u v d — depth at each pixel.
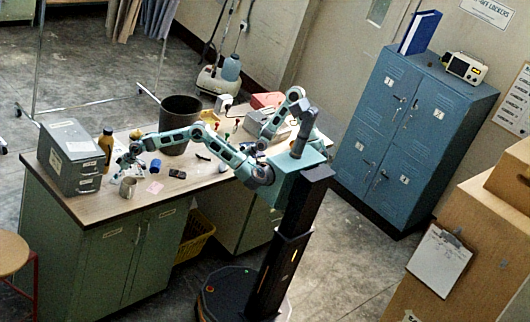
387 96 4.921
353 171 5.305
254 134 4.092
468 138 4.892
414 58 4.828
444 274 2.910
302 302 4.366
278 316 3.844
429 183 4.891
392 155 5.009
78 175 3.097
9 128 4.983
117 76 6.085
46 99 5.440
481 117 4.805
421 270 2.989
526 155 2.756
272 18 6.135
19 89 5.445
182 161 3.672
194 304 4.075
